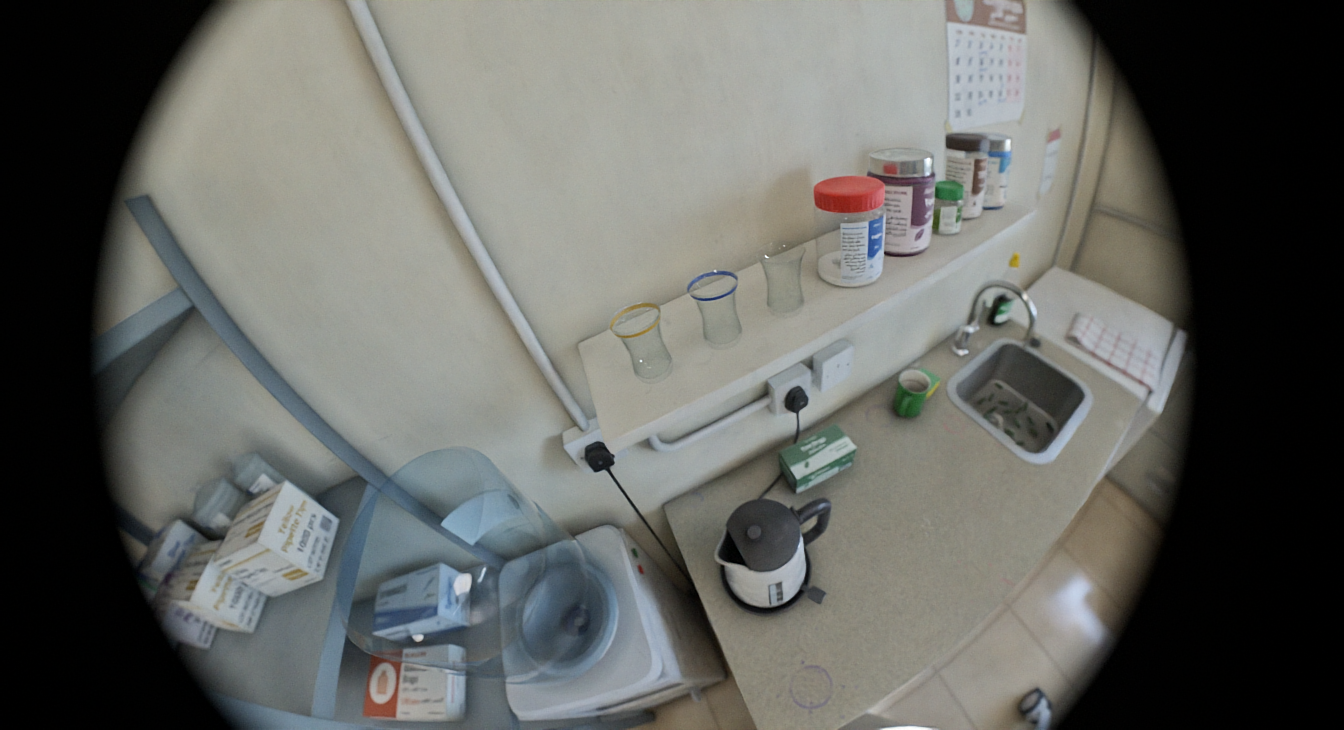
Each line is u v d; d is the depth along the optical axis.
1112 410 0.444
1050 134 0.556
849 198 0.318
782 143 0.414
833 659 0.423
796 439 0.740
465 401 0.480
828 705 0.369
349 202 0.297
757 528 0.447
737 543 0.461
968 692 0.619
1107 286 0.931
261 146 0.224
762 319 0.395
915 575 0.468
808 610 0.503
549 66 0.296
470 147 0.317
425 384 0.445
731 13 0.305
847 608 0.479
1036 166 0.605
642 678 0.427
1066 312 0.702
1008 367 0.753
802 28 0.329
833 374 0.667
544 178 0.360
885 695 0.346
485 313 0.422
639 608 0.524
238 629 0.254
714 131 0.384
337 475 0.471
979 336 0.789
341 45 0.211
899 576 0.480
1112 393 0.467
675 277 0.479
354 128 0.261
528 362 0.480
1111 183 0.746
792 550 0.424
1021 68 0.421
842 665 0.410
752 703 0.412
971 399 0.804
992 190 0.396
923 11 0.333
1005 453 0.539
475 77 0.279
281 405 0.376
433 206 0.335
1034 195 0.667
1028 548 0.391
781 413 0.676
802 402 0.634
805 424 0.795
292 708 0.178
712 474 0.778
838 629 0.458
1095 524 0.725
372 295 0.359
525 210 0.373
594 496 0.689
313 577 0.311
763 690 0.423
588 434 0.543
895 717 0.675
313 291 0.327
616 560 0.607
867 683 0.372
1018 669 0.578
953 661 0.719
